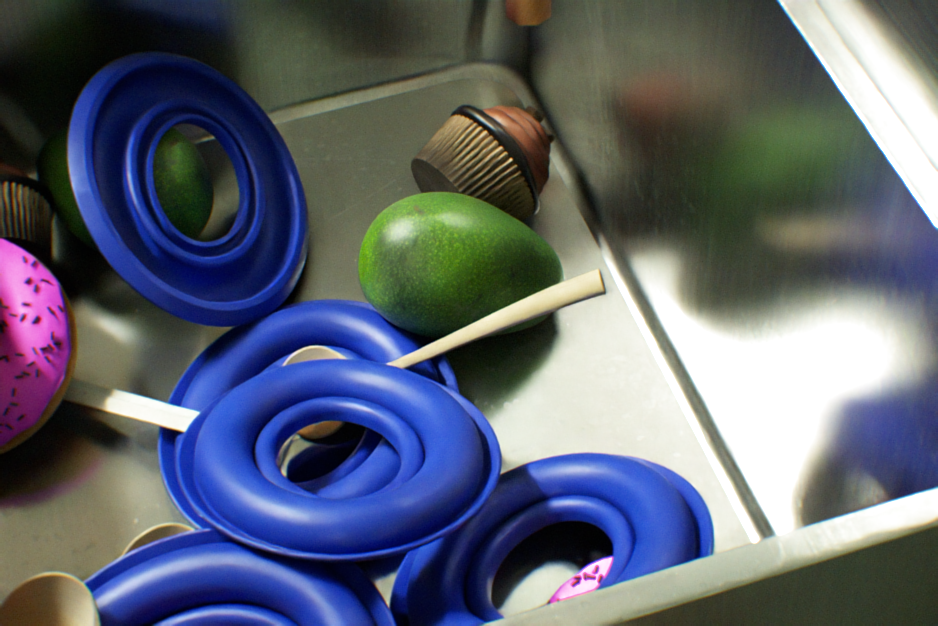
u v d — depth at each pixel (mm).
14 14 936
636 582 532
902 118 651
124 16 957
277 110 1027
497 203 928
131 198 890
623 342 916
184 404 873
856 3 663
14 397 857
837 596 555
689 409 887
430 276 869
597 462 830
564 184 988
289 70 1013
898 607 573
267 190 974
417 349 892
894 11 636
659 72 835
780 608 549
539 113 957
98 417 896
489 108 948
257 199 945
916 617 582
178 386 894
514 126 936
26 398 858
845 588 553
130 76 936
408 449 808
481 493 784
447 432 802
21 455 883
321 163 1005
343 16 1000
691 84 801
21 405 858
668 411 887
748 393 820
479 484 794
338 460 873
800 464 781
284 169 973
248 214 943
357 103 1034
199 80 969
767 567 534
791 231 735
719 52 763
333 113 1030
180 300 876
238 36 987
